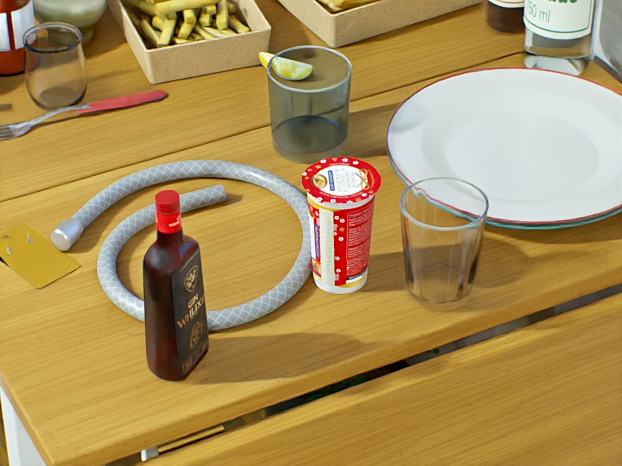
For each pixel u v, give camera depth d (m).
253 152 1.839
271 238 1.725
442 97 1.873
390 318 1.631
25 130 1.863
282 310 1.640
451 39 2.013
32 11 1.935
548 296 1.667
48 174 1.807
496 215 1.709
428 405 1.627
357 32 2.000
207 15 1.985
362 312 1.638
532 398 1.690
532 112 1.873
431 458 1.666
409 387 1.603
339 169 1.625
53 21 1.962
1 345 1.602
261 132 1.867
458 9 2.063
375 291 1.662
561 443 1.744
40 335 1.612
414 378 1.605
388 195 1.780
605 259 1.700
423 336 1.616
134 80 1.946
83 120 1.884
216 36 1.980
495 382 1.654
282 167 1.818
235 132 1.868
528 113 1.872
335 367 1.583
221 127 1.874
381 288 1.665
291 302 1.649
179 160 1.827
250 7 1.998
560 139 1.834
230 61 1.953
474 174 1.785
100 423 1.523
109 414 1.531
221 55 1.944
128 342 1.605
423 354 2.642
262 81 1.945
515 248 1.713
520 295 1.658
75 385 1.560
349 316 1.633
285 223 1.744
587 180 1.778
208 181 1.798
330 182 1.609
